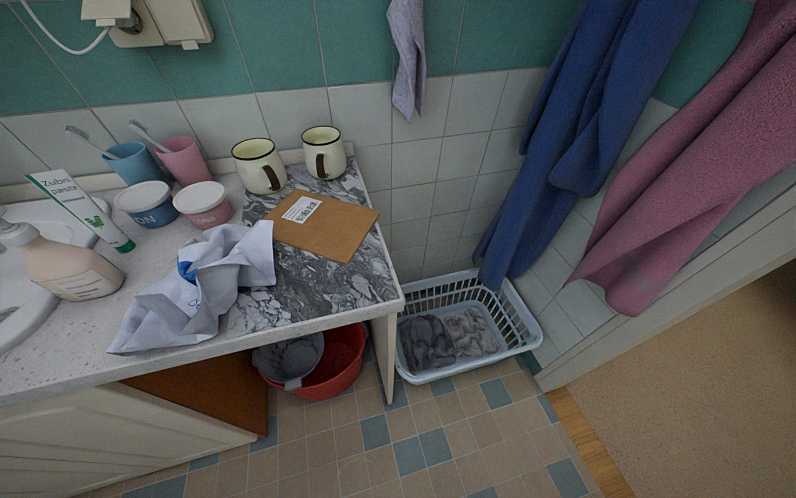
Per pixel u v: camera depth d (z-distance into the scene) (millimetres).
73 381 352
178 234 517
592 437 989
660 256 537
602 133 550
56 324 396
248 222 536
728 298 1377
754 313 1322
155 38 445
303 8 489
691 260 543
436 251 1148
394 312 445
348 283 441
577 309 841
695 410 1049
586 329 822
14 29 422
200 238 510
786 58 317
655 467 935
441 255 1180
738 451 965
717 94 393
